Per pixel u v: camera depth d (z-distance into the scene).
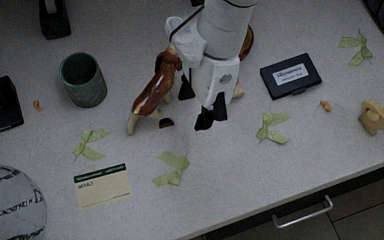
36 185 1.073
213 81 0.896
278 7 1.336
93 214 1.140
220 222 1.121
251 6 0.810
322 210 1.229
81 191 1.161
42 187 1.170
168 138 1.204
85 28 1.337
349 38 1.283
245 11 0.811
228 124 1.211
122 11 1.353
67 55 1.307
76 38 1.326
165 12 1.346
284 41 1.294
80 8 1.363
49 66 1.297
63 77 1.195
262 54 1.282
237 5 0.790
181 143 1.197
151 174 1.171
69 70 1.220
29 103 1.257
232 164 1.171
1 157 1.204
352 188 1.273
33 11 1.366
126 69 1.283
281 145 1.184
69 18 1.352
